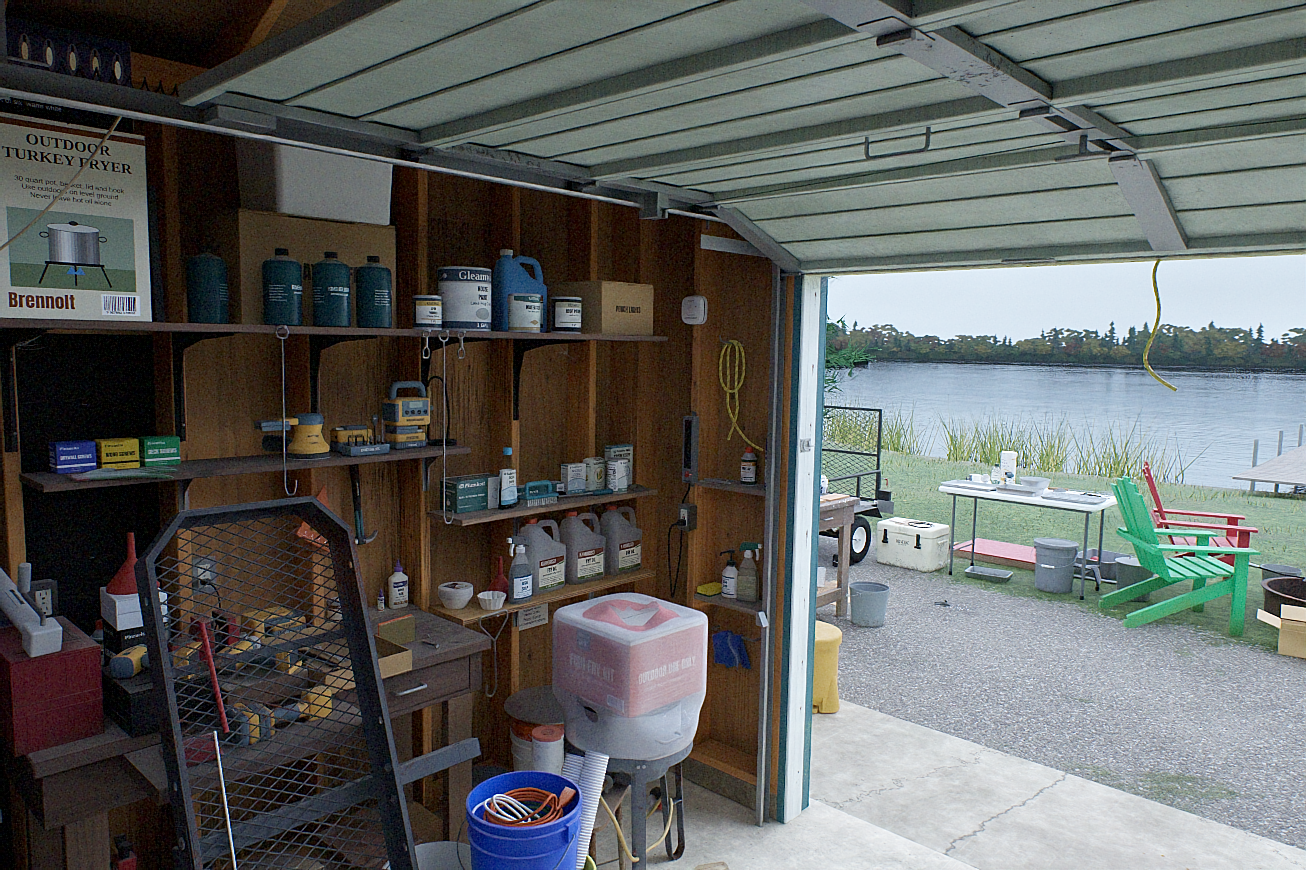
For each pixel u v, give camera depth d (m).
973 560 7.692
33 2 2.386
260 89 1.739
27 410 2.418
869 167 2.390
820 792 3.744
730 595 3.681
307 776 3.025
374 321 2.497
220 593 2.833
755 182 2.637
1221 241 2.321
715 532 3.811
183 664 2.214
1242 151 1.970
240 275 2.381
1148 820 3.565
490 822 2.349
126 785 2.167
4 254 1.849
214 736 2.065
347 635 2.357
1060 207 2.393
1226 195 2.144
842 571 6.168
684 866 3.196
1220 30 1.333
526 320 2.895
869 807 3.629
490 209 3.457
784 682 3.444
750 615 3.714
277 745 2.194
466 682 2.881
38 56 1.879
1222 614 6.403
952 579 7.248
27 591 2.114
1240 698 4.846
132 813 2.697
